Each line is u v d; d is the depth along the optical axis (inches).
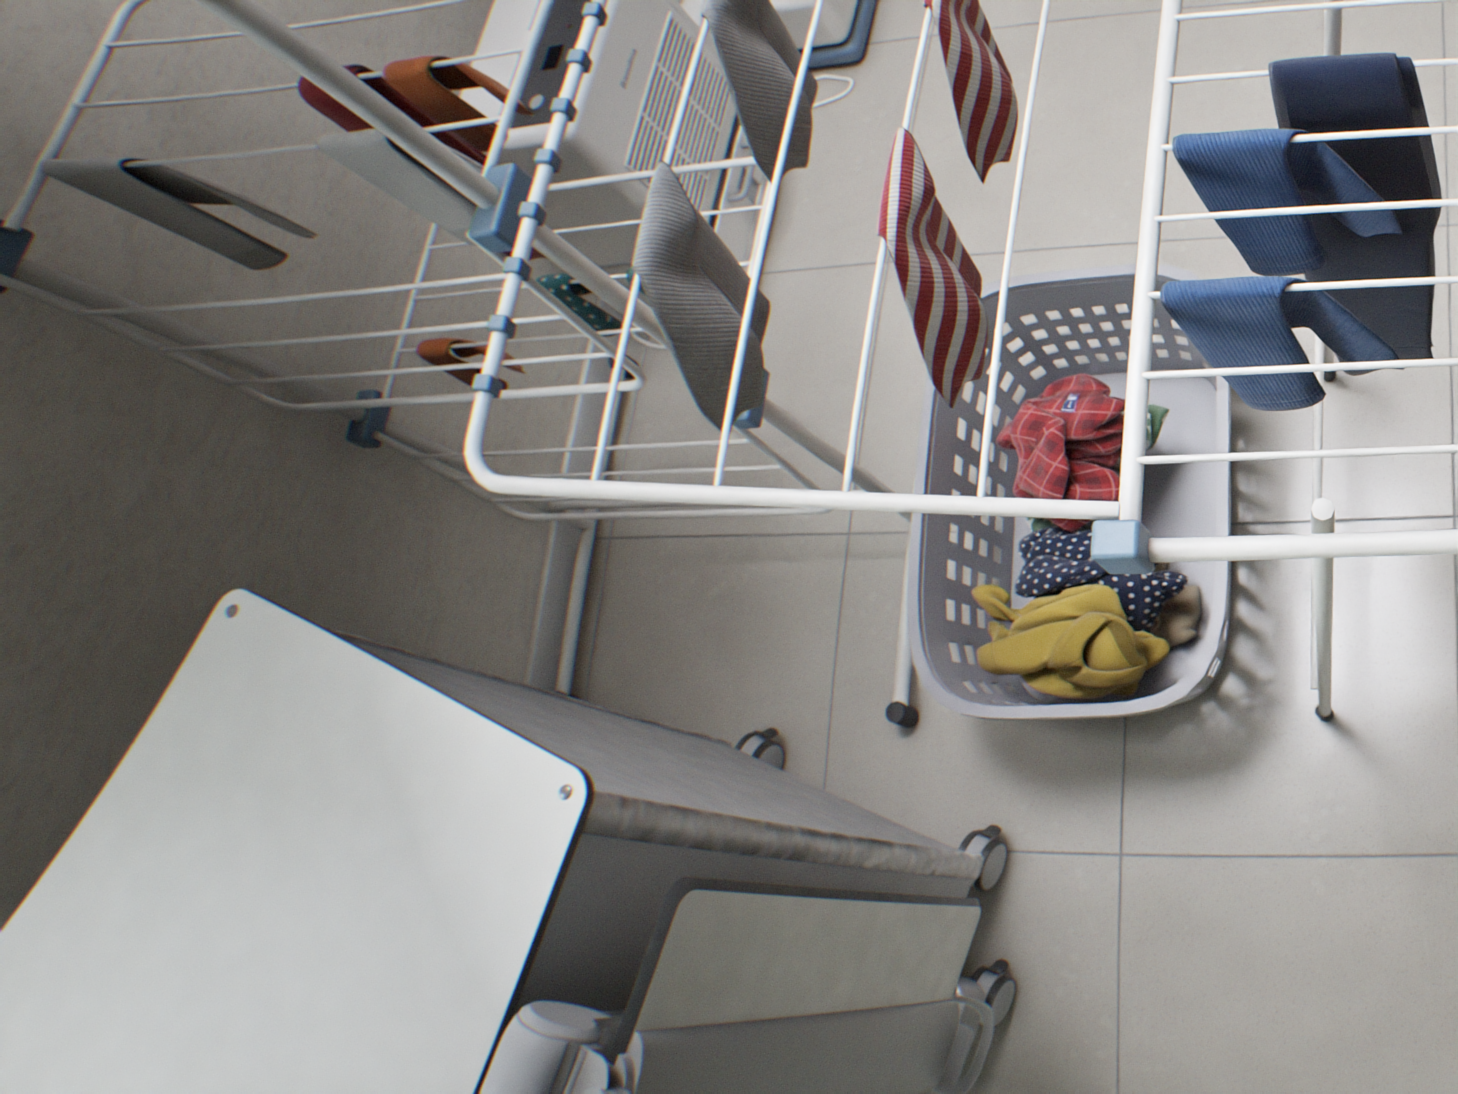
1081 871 63.68
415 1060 29.25
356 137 37.90
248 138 48.74
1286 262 41.01
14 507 39.94
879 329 75.23
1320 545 31.56
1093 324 68.52
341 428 53.66
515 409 66.56
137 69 44.24
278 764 32.40
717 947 33.98
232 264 47.98
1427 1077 59.29
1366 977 61.14
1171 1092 59.63
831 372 74.47
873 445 72.61
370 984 30.01
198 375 46.38
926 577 60.61
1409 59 36.24
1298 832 63.80
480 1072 29.08
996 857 62.35
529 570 67.23
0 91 40.10
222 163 47.55
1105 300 66.66
